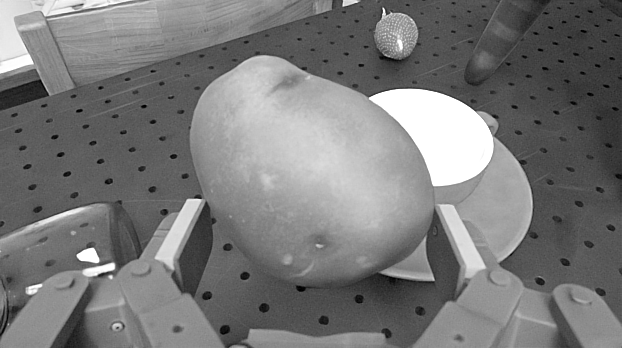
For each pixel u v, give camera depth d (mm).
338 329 251
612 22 502
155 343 90
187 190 324
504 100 399
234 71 137
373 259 132
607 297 263
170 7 472
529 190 296
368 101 137
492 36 374
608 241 292
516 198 295
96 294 117
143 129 372
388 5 529
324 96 130
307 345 97
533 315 111
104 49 473
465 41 471
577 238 293
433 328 94
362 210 122
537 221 304
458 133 307
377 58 447
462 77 424
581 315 104
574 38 476
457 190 255
